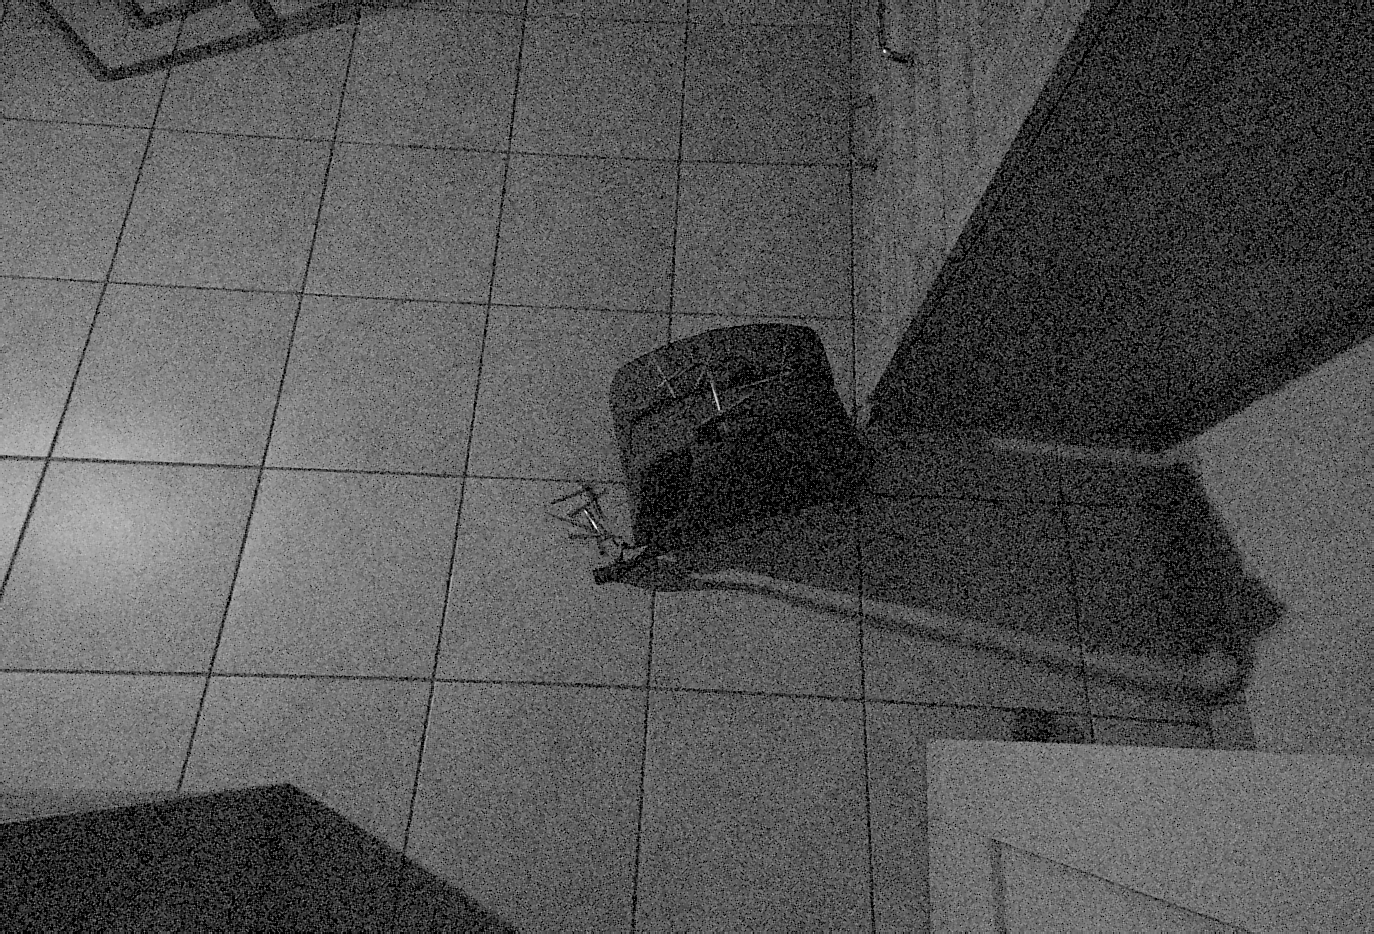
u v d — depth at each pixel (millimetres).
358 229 1450
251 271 1422
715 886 1104
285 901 1104
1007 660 1200
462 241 1443
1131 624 1218
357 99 1542
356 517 1276
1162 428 1286
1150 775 607
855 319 1392
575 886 1105
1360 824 427
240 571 1249
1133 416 1246
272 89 1548
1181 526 1247
